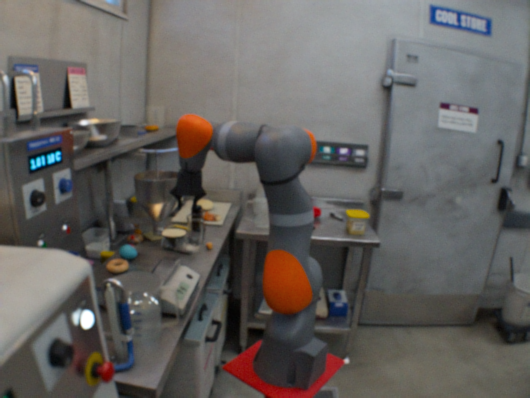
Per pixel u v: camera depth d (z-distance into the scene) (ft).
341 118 7.578
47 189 2.747
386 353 7.577
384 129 7.548
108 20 5.503
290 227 3.386
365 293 8.344
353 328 7.024
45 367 1.298
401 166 7.461
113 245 5.716
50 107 4.327
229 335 8.136
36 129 2.801
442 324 8.519
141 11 6.763
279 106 7.615
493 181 7.274
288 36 7.156
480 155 7.208
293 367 3.738
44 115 4.007
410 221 7.797
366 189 7.983
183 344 4.689
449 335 8.116
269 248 3.515
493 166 7.244
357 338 8.157
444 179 7.450
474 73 6.702
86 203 5.631
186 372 4.875
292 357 3.704
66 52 4.485
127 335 3.066
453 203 7.585
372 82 7.290
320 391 6.510
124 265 4.215
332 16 6.947
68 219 3.115
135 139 5.680
